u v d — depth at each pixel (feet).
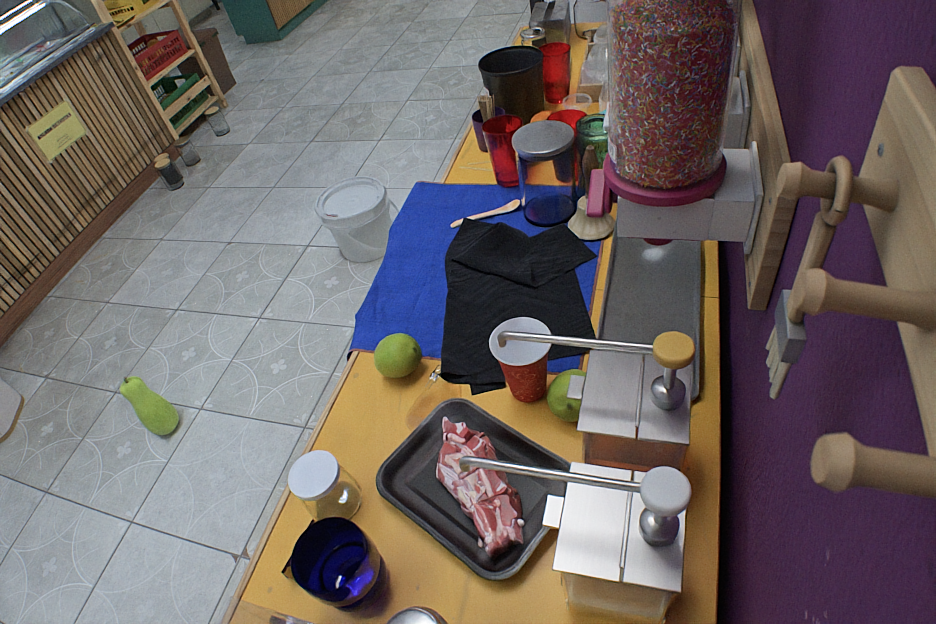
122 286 8.723
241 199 9.860
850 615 0.876
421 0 15.779
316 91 12.514
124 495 6.019
